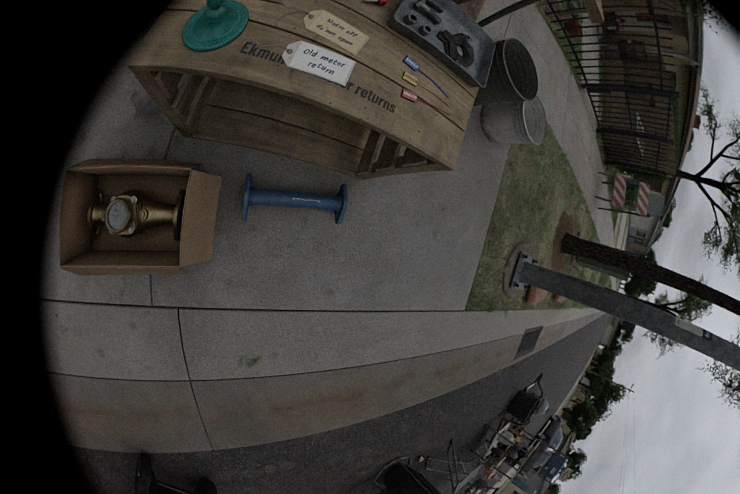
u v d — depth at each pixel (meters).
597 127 2.719
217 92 0.293
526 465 2.352
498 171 1.294
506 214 1.524
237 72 0.138
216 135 0.361
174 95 0.131
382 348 1.136
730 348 0.679
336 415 1.061
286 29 0.142
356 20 0.195
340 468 1.196
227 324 0.583
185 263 0.332
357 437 1.219
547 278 1.643
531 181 1.635
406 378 1.361
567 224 2.523
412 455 1.770
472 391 2.097
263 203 0.524
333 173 0.692
